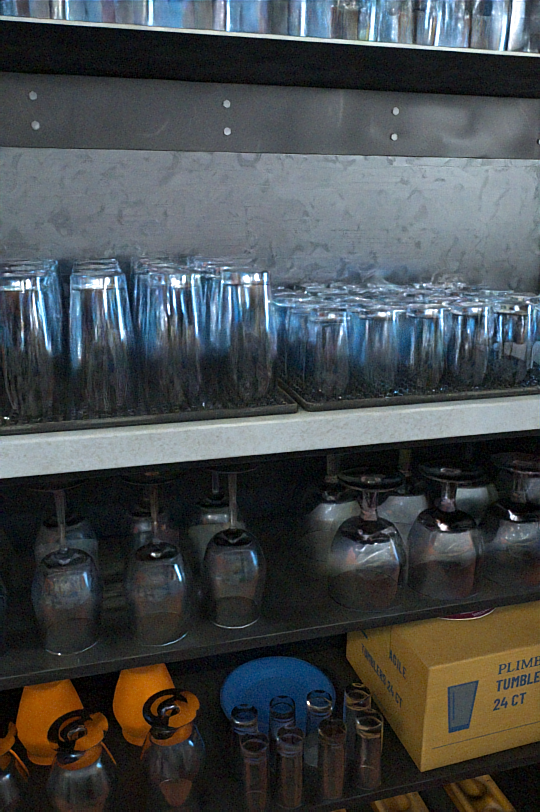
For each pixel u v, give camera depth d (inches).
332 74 32.94
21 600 33.23
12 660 28.80
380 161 38.51
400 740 38.30
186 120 35.00
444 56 29.06
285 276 38.89
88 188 34.86
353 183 38.45
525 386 29.78
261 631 30.81
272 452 26.33
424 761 36.06
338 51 28.18
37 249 35.02
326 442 26.82
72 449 24.20
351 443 27.13
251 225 37.58
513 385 30.61
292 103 36.16
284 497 42.37
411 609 32.54
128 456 24.82
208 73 32.75
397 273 40.66
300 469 42.12
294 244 38.52
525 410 28.92
